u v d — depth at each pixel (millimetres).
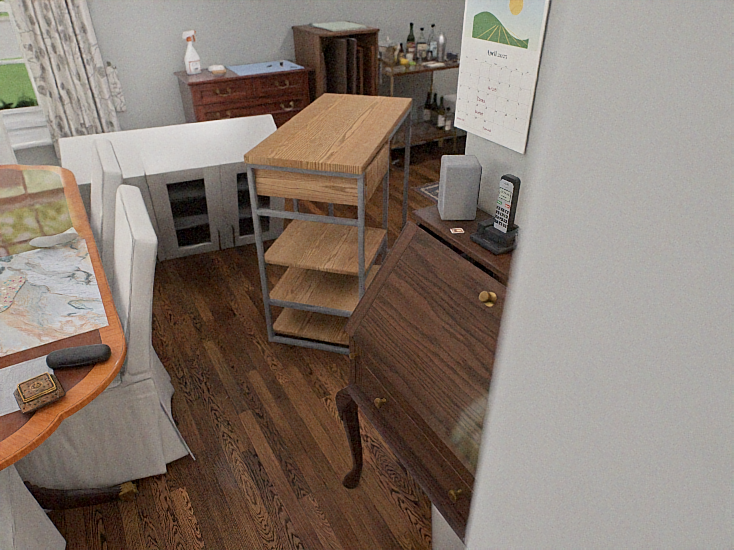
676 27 167
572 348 244
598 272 219
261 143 2262
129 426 1859
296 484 1982
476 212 1502
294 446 2130
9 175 2565
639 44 179
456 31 4810
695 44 163
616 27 184
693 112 169
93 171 2264
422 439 1357
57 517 1875
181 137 2938
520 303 267
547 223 236
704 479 203
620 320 216
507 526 336
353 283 2668
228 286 3111
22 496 1521
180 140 2925
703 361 190
